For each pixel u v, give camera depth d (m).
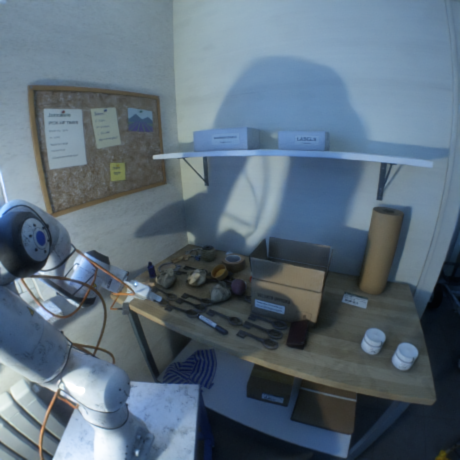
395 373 0.493
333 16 0.645
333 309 0.786
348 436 0.762
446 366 1.168
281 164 0.990
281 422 0.884
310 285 0.655
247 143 0.826
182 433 0.539
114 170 0.865
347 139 0.822
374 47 0.632
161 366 1.312
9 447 0.383
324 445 0.745
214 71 0.959
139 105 0.904
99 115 0.746
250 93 0.930
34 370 0.257
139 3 0.729
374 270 0.809
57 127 0.614
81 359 0.387
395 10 0.526
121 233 0.960
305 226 1.041
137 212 1.028
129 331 1.055
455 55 0.480
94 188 0.797
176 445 0.501
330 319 0.739
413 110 0.659
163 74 0.989
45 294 0.664
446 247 0.743
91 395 0.331
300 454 0.876
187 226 1.382
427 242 0.793
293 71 0.812
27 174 0.565
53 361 0.288
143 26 0.797
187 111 1.105
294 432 0.828
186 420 0.582
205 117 1.073
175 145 1.181
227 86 0.962
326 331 0.688
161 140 1.065
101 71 0.705
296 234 1.076
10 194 0.526
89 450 0.442
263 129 0.968
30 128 0.539
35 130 0.547
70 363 0.370
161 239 1.203
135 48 0.804
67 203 0.706
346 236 0.963
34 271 0.267
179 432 0.542
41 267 0.281
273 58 0.824
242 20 0.803
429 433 0.784
